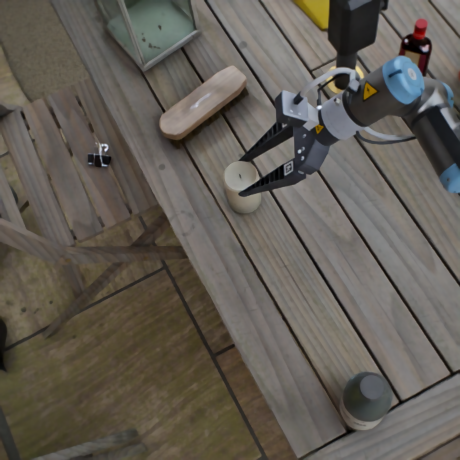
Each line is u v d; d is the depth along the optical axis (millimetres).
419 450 1082
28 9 2436
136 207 1598
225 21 1425
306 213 1249
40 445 1877
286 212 1253
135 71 1400
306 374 1142
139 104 1370
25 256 2090
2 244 2113
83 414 1897
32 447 1877
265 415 1849
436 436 1087
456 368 1123
